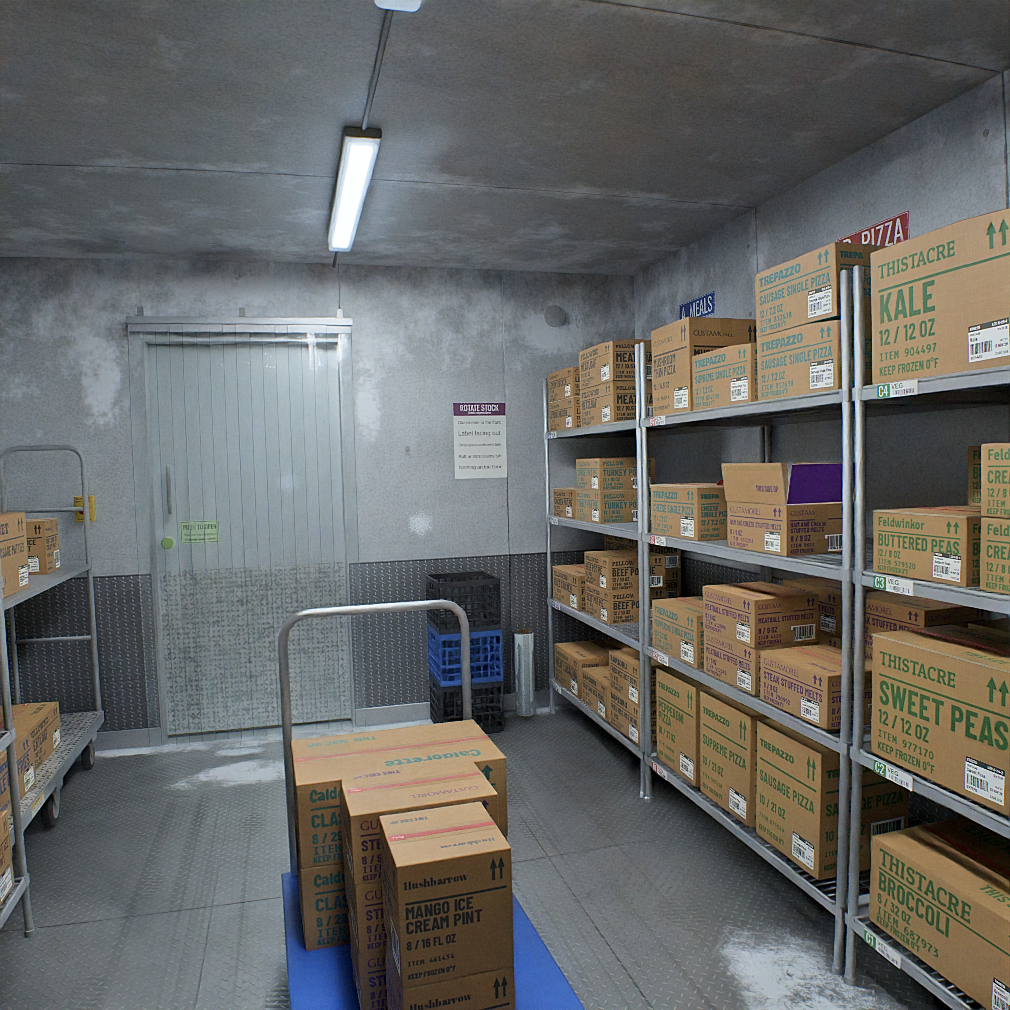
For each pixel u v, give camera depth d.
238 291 3.976
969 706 1.624
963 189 2.268
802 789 2.225
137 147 2.510
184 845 2.881
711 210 3.352
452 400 4.296
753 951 2.162
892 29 1.894
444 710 4.356
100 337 3.815
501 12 1.820
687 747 2.898
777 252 3.189
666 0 1.778
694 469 3.946
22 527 2.890
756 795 2.461
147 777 3.546
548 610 4.354
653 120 2.440
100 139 2.430
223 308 3.962
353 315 4.134
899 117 2.412
